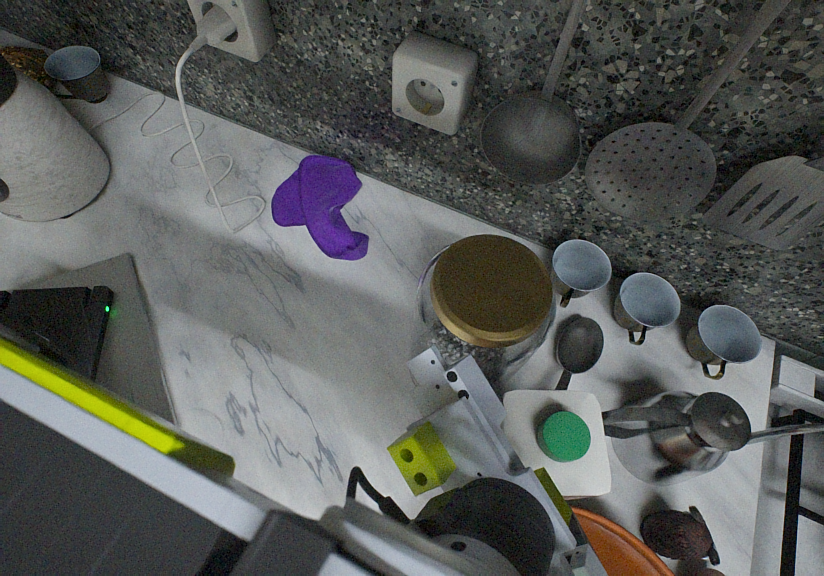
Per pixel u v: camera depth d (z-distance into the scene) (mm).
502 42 405
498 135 429
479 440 244
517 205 574
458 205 623
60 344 476
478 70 439
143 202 610
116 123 666
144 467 100
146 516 97
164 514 97
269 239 596
